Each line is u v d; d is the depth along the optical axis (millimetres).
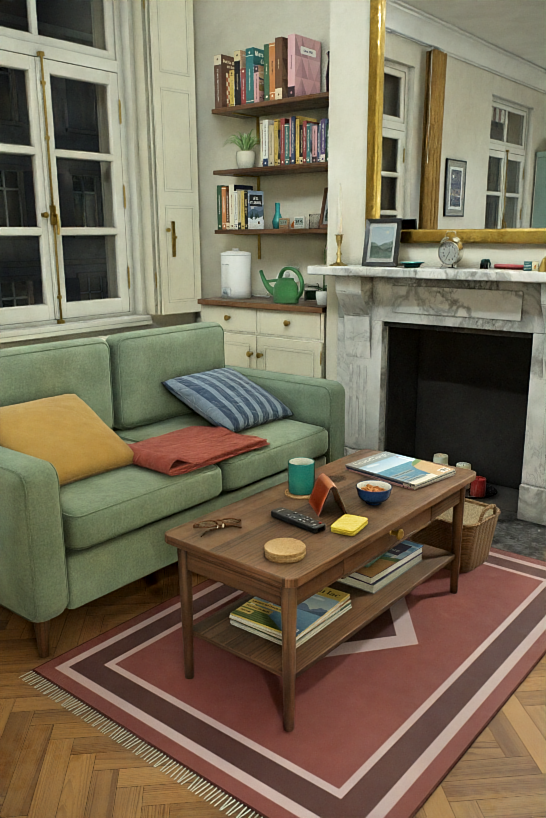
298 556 1739
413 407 3722
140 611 2387
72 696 1943
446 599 2440
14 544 1992
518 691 1959
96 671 2050
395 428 3607
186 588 1939
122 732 1807
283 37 3653
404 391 3623
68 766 1693
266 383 3180
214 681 2001
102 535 2127
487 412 3510
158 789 1621
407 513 2039
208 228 4529
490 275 2843
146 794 1607
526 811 1553
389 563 2251
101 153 4081
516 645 2166
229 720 1840
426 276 3015
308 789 1610
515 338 3353
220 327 3222
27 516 1947
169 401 3033
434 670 2045
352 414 3585
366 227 3261
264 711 1874
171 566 2709
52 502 1986
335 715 1856
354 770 1666
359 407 3551
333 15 3292
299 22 3843
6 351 2453
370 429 3535
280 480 2813
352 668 2057
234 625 2005
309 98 3599
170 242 4254
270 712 1870
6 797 1600
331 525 1915
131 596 2486
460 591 2494
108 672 2045
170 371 3011
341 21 3273
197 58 4326
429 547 2495
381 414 3504
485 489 3383
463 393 3570
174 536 1891
